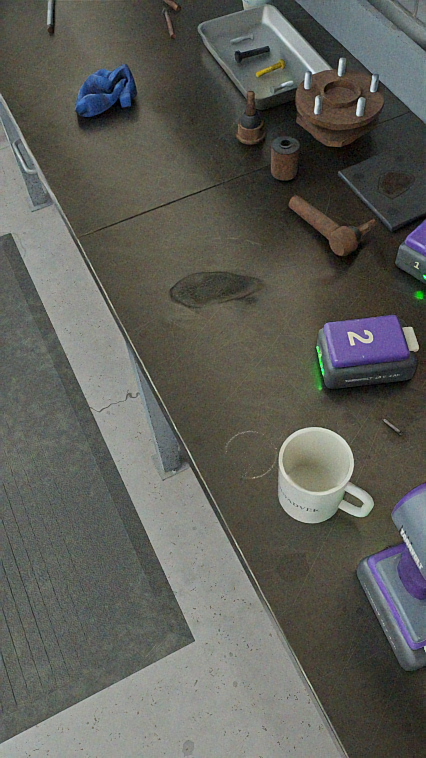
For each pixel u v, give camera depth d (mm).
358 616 740
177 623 1605
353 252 1021
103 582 1658
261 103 1187
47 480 1812
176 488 1795
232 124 1192
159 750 1471
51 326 2098
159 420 1579
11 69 1309
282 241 1039
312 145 1153
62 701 1527
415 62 1126
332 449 778
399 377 880
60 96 1257
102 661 1563
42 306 2142
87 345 2056
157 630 1592
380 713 689
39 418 1913
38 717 1513
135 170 1140
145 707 1518
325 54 1289
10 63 1319
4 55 1334
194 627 1605
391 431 858
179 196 1102
